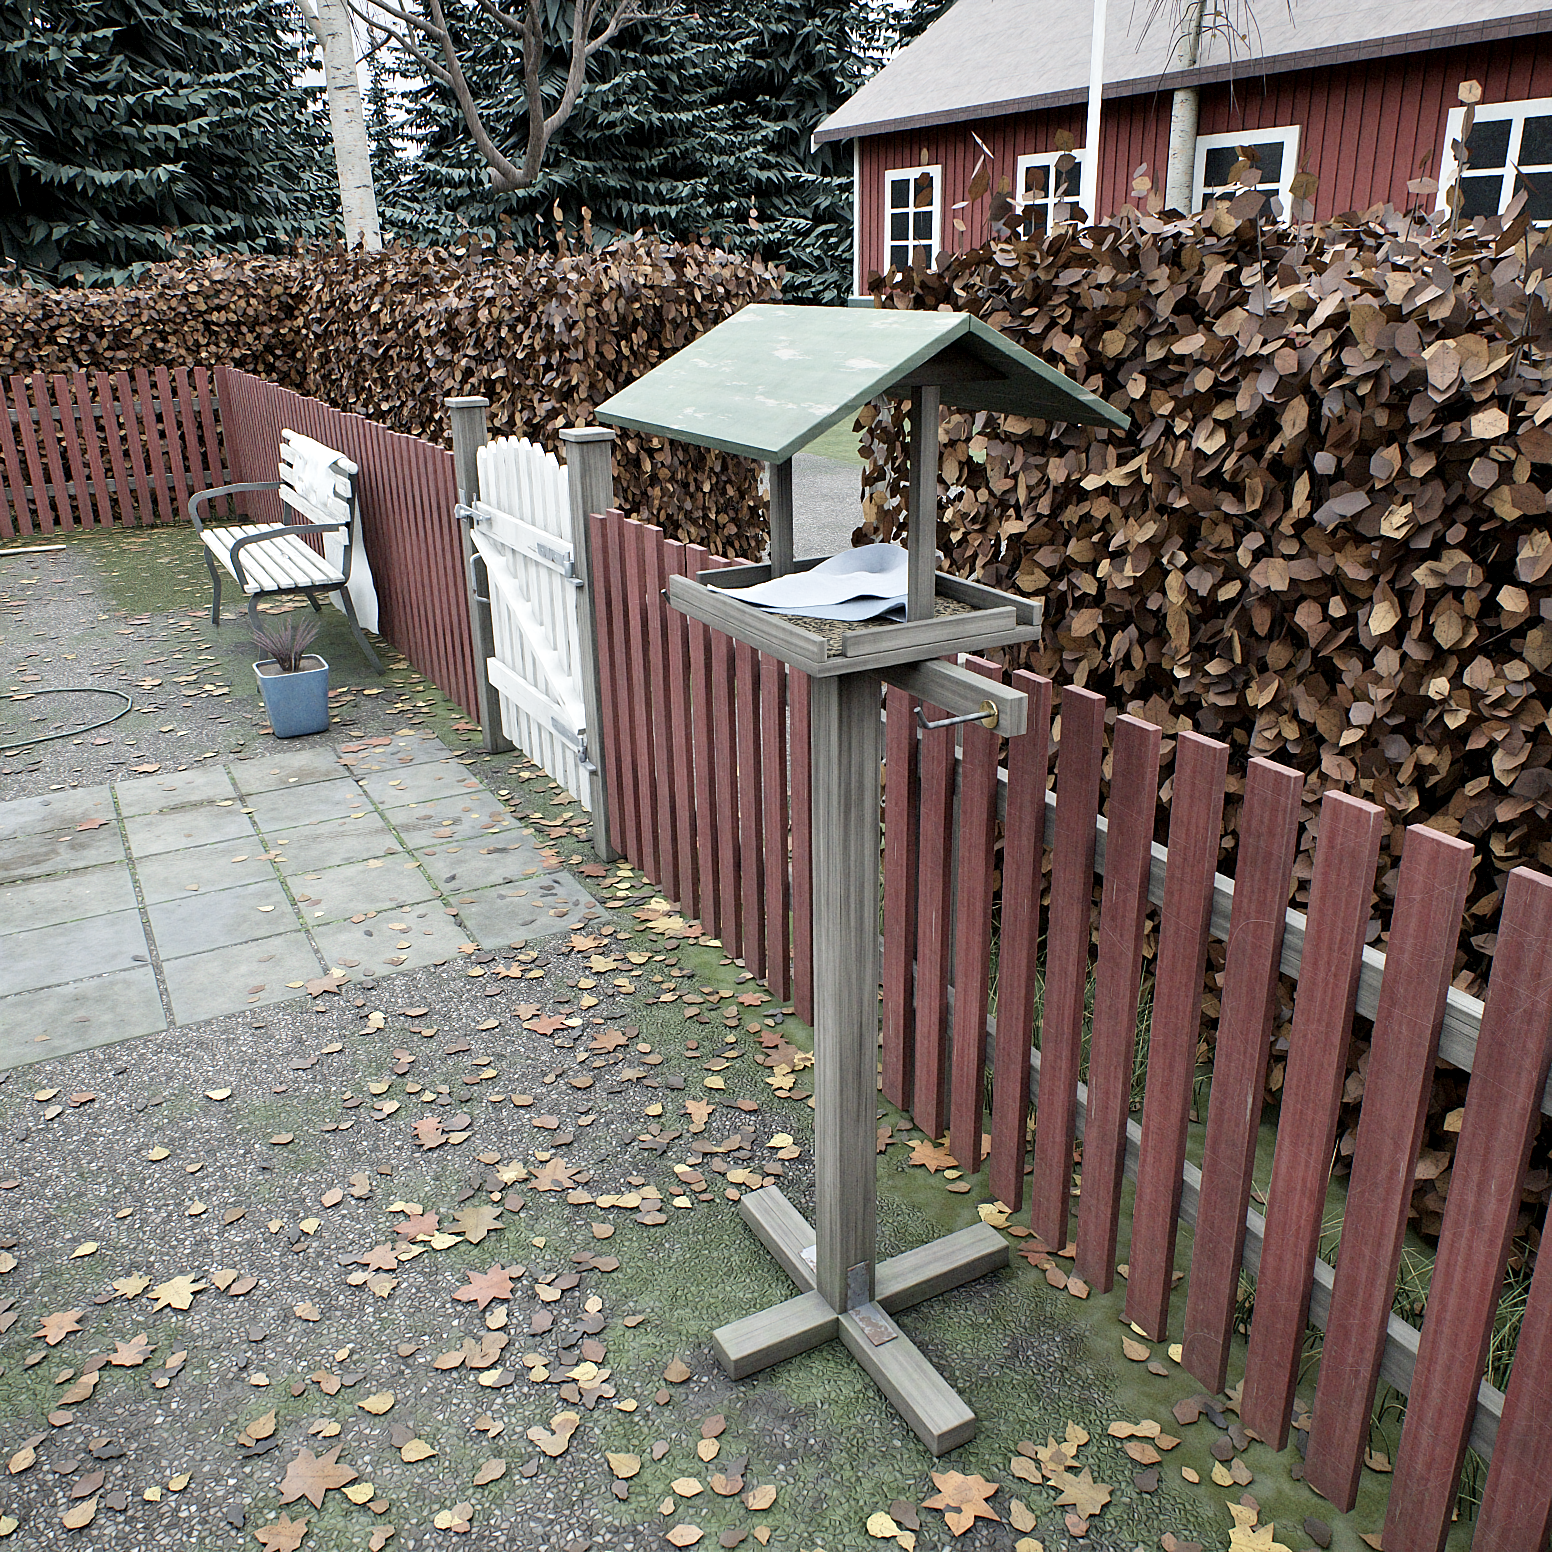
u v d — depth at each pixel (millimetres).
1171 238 2572
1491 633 2272
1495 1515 1546
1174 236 2632
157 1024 3071
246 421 8303
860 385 1414
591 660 3638
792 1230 2317
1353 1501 1759
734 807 3046
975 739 2161
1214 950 2733
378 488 5543
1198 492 2463
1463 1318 1534
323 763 4655
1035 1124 2648
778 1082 2807
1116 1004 1974
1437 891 1460
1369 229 2824
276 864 3887
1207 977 2763
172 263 9268
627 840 3679
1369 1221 1630
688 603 1821
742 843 3022
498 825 4117
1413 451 2099
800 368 1542
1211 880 1775
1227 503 2430
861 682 1779
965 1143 2420
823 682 1791
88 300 9049
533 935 3443
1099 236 2543
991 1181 2367
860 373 1442
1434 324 2083
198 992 3203
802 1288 2234
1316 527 2292
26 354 8678
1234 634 2447
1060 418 1667
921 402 1522
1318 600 2394
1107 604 2687
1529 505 1916
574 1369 2090
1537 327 2085
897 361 1420
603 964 3290
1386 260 2760
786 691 2746
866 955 1928
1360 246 2834
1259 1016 1727
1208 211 2541
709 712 3070
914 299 3119
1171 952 1850
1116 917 1938
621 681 3495
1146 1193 1995
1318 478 2237
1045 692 1996
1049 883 3162
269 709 4868
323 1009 3114
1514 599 1967
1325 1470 1774
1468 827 2081
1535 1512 1497
